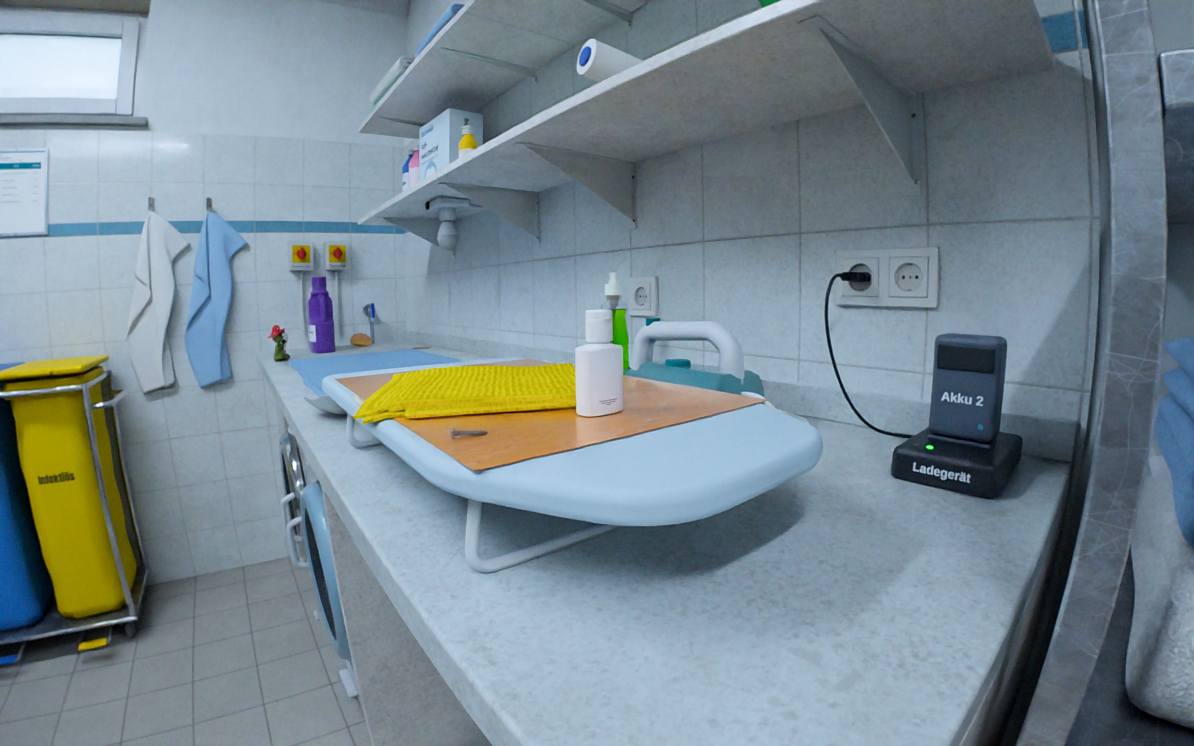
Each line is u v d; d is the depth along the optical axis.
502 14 1.004
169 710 1.097
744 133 0.836
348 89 2.047
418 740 1.011
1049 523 0.362
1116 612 0.302
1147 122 0.161
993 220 0.553
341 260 2.062
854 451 0.598
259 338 1.933
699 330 0.748
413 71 1.262
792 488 0.493
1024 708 0.534
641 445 0.348
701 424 0.400
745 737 0.198
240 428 1.908
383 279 2.239
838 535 0.387
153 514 1.702
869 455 0.580
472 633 0.279
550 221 1.319
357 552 0.916
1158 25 0.372
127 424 1.633
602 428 0.388
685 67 0.577
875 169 0.668
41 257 1.396
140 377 1.641
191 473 1.793
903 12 0.410
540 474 0.294
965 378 0.477
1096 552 0.191
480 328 1.694
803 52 0.519
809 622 0.279
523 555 0.362
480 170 1.083
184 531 1.779
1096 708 0.221
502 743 0.219
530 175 1.151
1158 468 0.331
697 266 0.951
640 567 0.356
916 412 0.643
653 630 0.282
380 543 0.387
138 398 1.656
